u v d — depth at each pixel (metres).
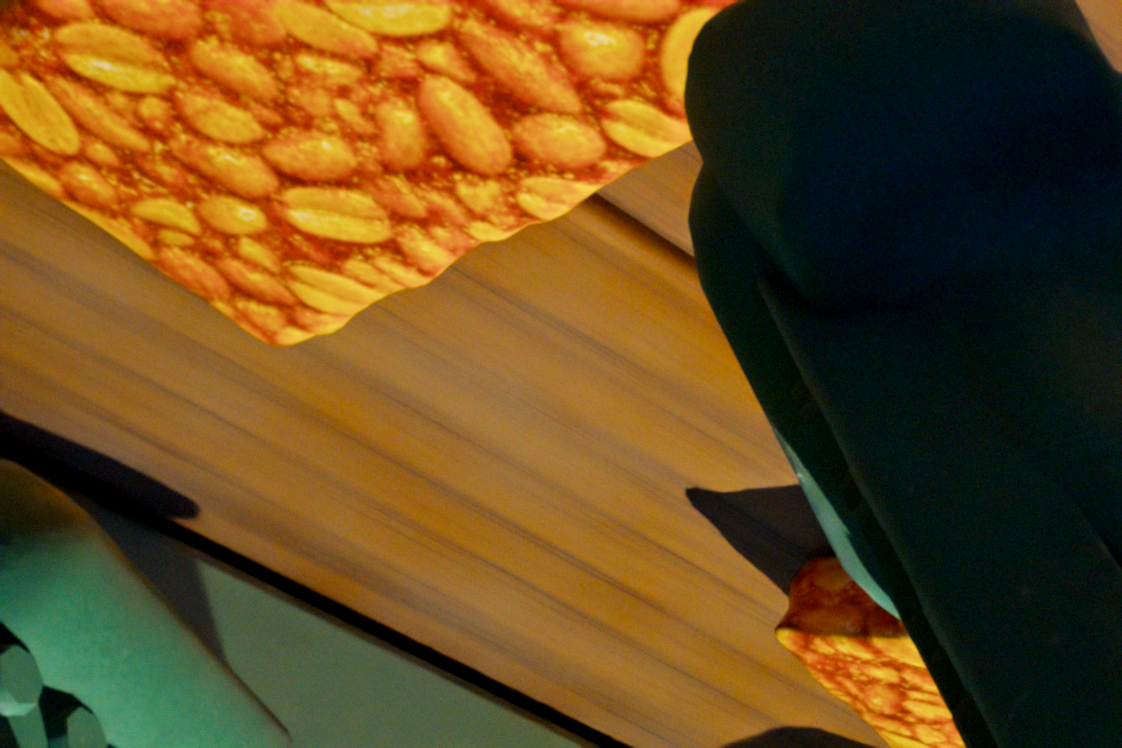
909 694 0.218
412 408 0.215
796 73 0.061
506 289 0.187
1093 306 0.060
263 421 0.228
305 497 0.245
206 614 0.261
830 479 0.074
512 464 0.222
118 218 0.166
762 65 0.063
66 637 0.071
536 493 0.227
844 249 0.061
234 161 0.153
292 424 0.227
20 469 0.074
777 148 0.061
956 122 0.060
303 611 0.271
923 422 0.057
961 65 0.060
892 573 0.057
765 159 0.061
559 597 0.254
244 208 0.159
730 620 0.246
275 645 0.266
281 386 0.219
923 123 0.060
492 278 0.186
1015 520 0.052
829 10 0.063
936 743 0.230
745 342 0.069
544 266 0.182
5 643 0.069
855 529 0.076
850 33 0.062
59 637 0.071
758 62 0.063
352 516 0.247
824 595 0.214
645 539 0.231
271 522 0.256
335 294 0.168
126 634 0.074
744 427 0.200
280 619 0.268
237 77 0.143
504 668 0.283
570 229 0.175
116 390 0.231
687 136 0.136
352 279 0.165
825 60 0.061
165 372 0.223
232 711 0.080
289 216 0.158
